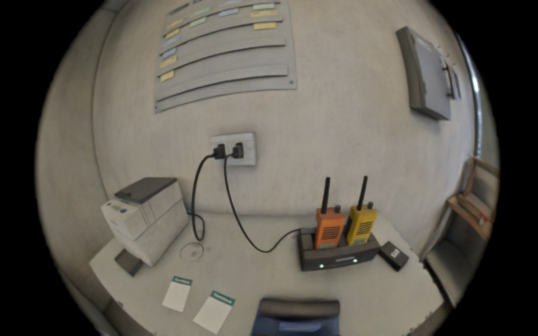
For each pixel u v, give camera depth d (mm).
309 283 217
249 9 248
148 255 213
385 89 296
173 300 155
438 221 425
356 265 232
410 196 397
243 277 242
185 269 241
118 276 139
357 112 337
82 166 367
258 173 424
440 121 266
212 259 284
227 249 321
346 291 178
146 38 271
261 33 284
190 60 313
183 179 459
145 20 221
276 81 333
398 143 344
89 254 269
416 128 312
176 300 157
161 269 221
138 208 218
